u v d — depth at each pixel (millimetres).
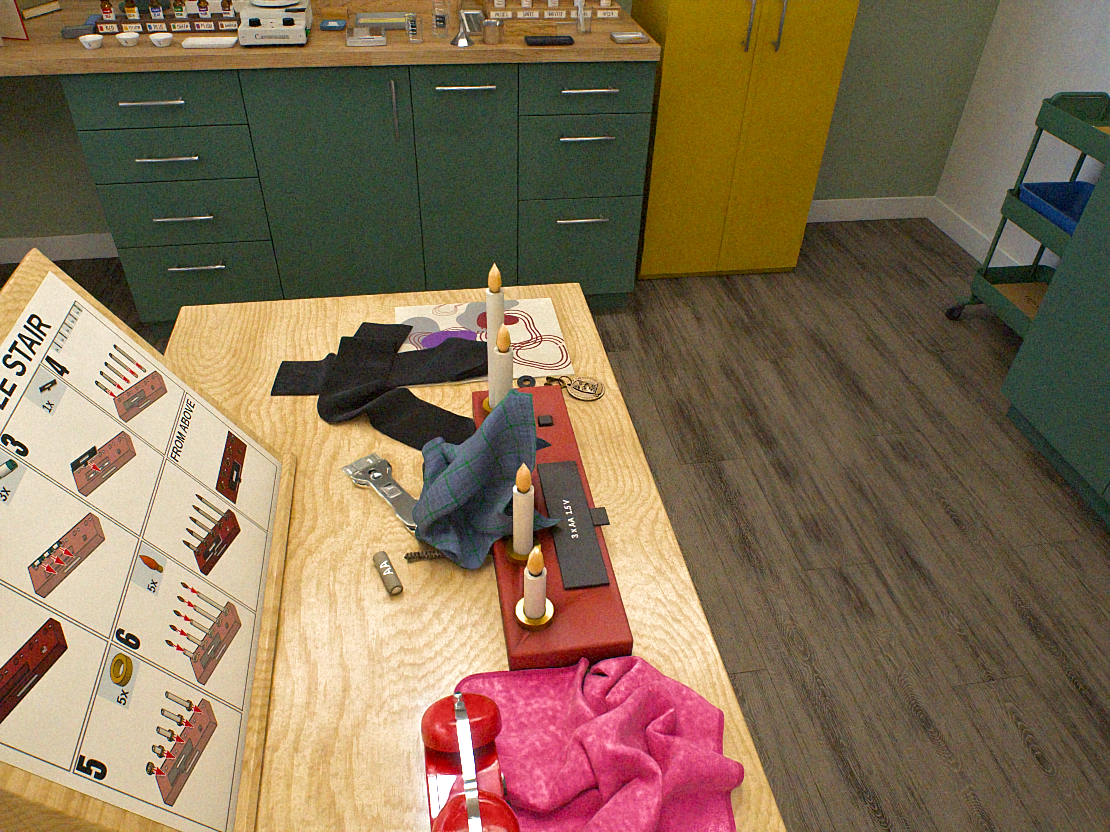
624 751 602
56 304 696
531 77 2236
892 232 3407
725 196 2831
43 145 2749
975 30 3047
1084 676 1719
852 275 3096
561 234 2558
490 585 788
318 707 680
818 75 2609
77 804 490
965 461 2263
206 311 1161
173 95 2107
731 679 1693
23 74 1994
